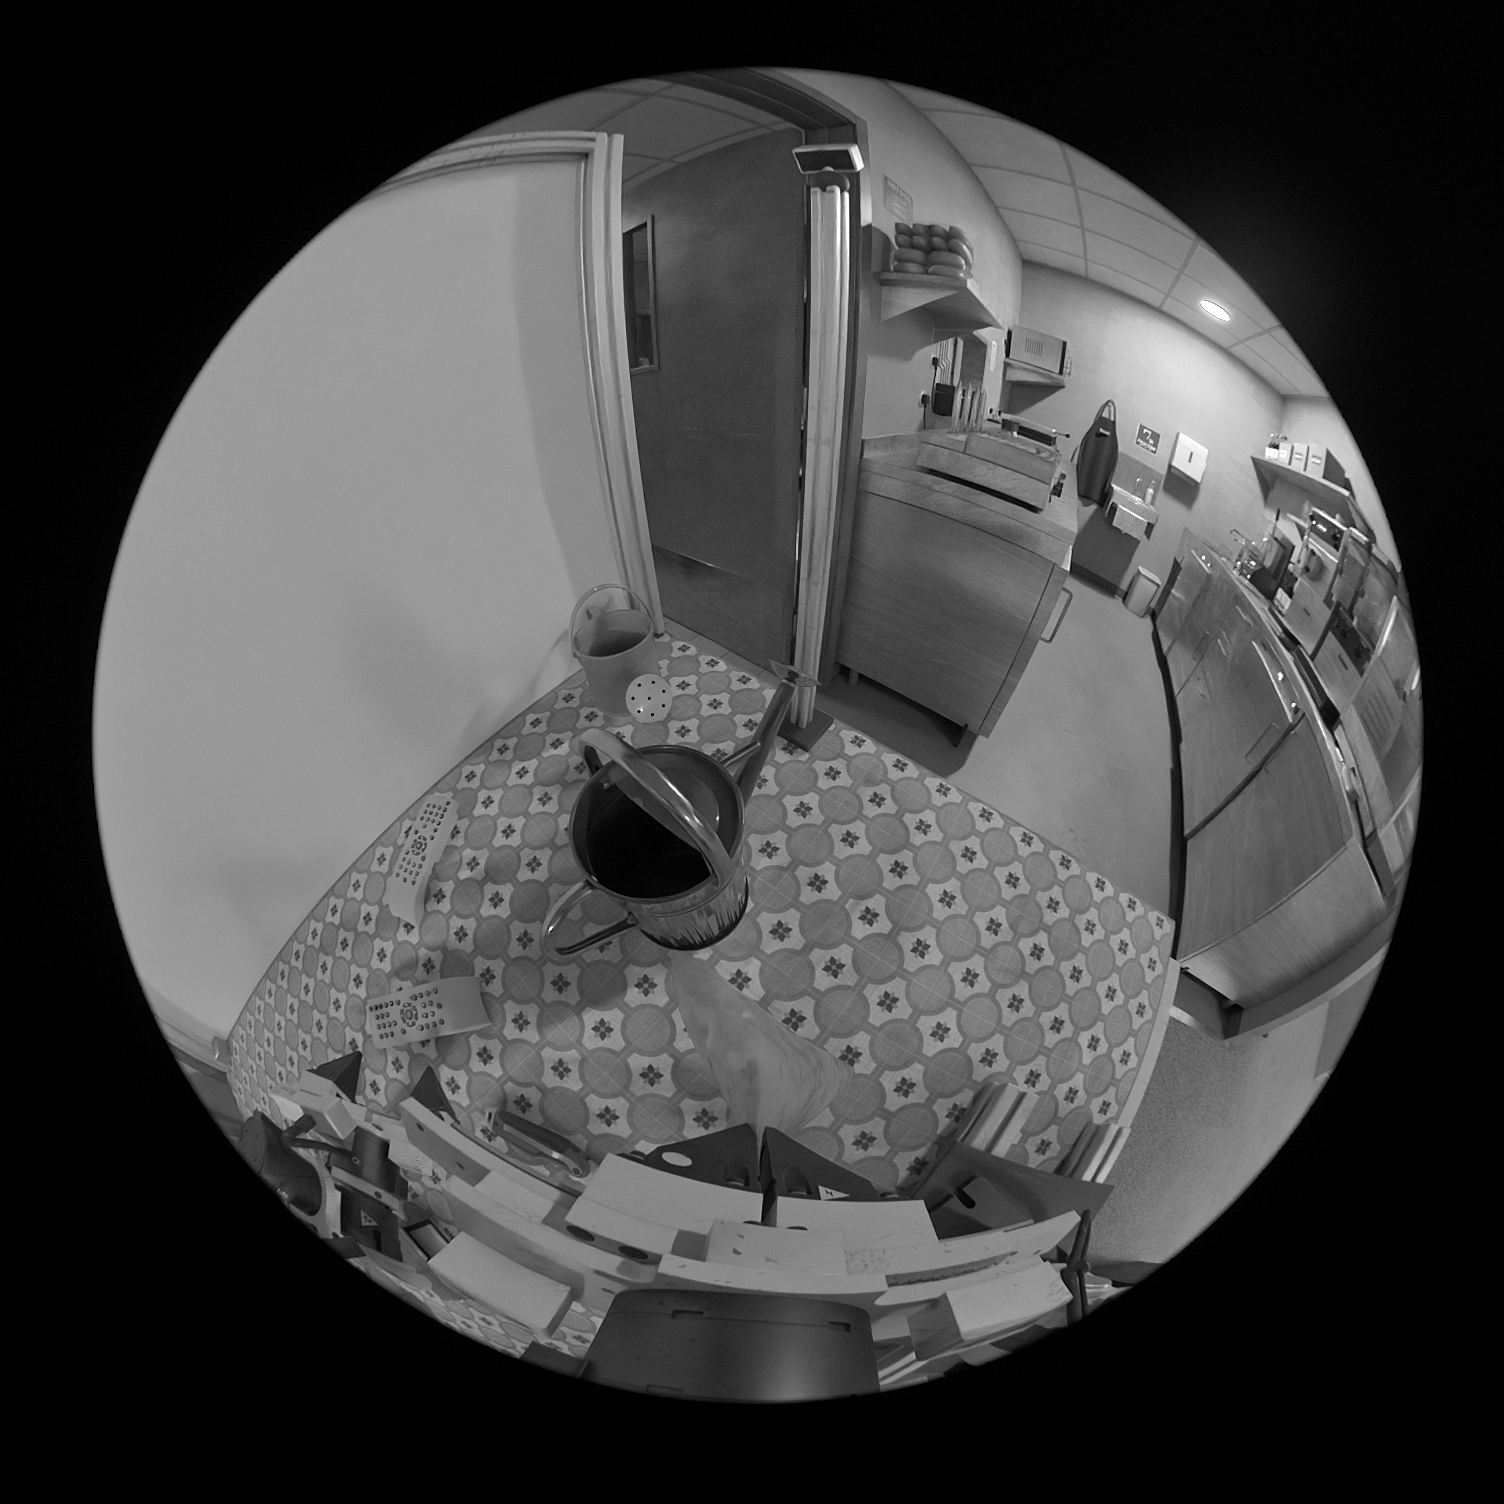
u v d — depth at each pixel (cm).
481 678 46.2
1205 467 124.7
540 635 51.2
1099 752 143.1
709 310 79.1
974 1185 14.7
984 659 118.2
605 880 30.8
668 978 32.7
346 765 32.9
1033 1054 25.2
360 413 17.1
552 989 31.0
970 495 88.8
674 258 67.2
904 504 104.1
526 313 23.3
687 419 114.7
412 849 36.6
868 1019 30.0
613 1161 6.2
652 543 171.8
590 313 27.0
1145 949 29.3
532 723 52.9
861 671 157.0
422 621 35.8
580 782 46.6
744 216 47.6
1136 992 26.3
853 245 47.9
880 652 145.3
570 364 32.0
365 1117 10.2
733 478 120.9
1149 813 121.0
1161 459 152.8
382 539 27.1
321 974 25.3
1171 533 181.8
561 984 31.5
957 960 32.8
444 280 13.0
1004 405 207.7
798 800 45.1
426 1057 23.5
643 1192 5.4
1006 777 136.7
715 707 54.4
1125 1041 23.0
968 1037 27.7
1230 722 89.4
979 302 56.9
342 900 32.8
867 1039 28.7
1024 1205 12.0
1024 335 141.0
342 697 30.1
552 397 33.4
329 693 28.4
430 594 35.2
